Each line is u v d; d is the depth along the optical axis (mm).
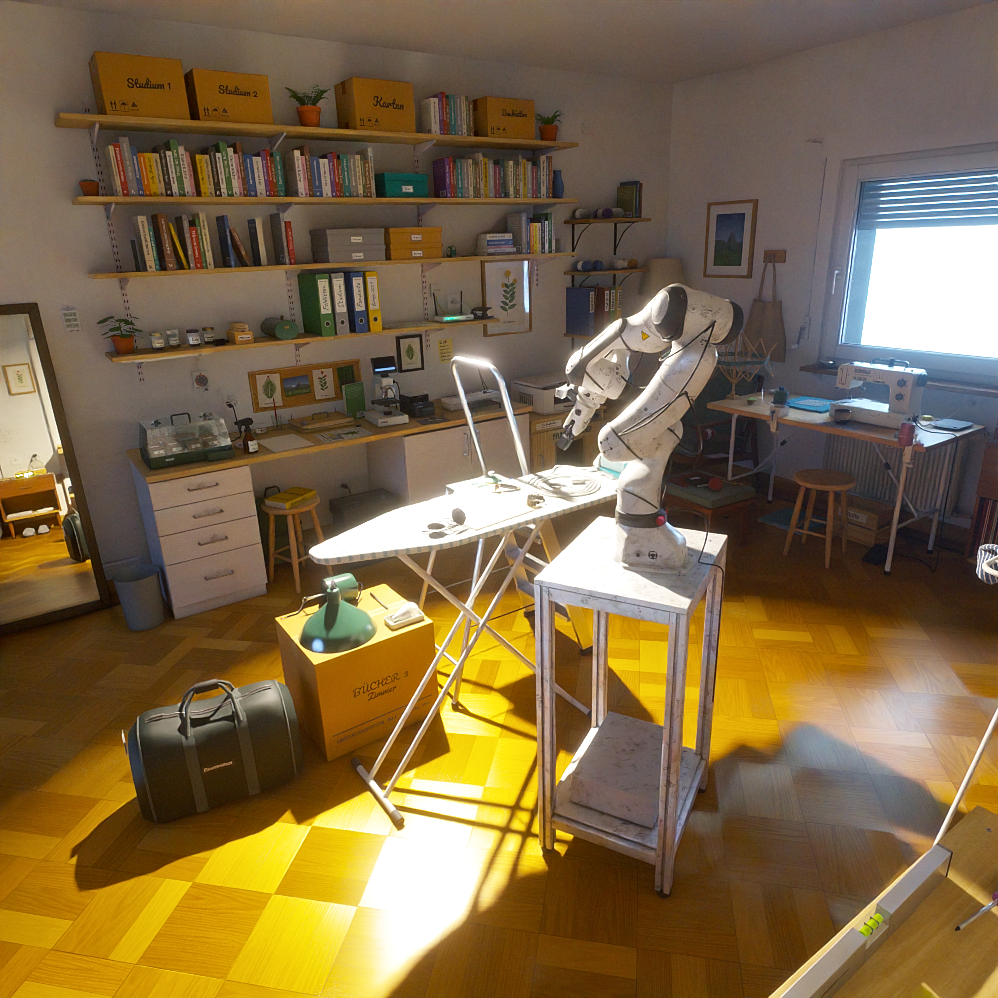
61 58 3121
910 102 3828
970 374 3894
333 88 3783
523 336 4892
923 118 3793
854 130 4097
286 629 2605
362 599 2808
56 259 3301
